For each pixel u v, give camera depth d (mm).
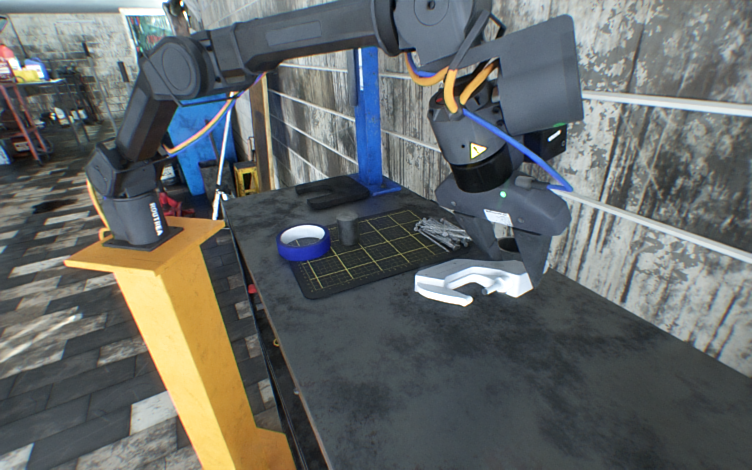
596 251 525
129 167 552
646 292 477
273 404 1372
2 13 6272
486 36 601
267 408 1358
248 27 336
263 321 1050
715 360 400
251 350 1622
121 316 1867
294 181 2059
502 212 343
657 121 416
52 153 5072
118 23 7034
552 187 294
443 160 789
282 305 515
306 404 374
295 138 1808
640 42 411
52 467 1195
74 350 1665
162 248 596
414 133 862
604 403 359
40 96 6913
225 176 3101
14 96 4599
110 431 1301
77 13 6667
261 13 1776
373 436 339
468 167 315
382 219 745
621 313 473
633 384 377
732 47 346
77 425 1327
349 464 317
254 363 1554
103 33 6988
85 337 1739
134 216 576
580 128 499
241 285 2069
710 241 401
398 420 352
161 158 568
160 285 605
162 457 1210
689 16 368
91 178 546
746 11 332
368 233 693
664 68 398
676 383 376
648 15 398
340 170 1364
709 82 368
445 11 249
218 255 2381
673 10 378
